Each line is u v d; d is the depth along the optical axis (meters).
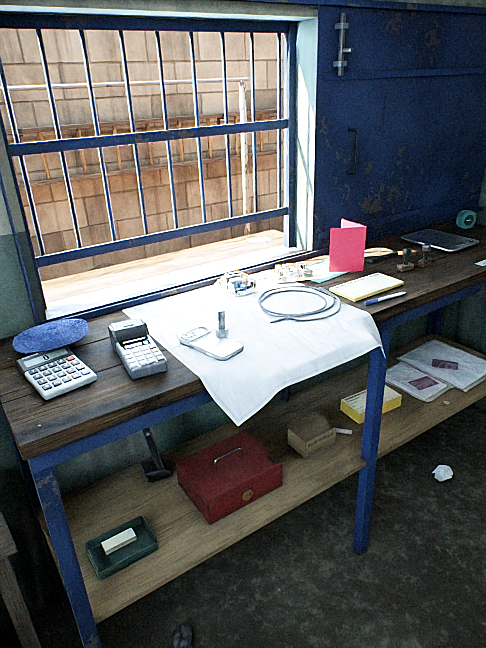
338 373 2.035
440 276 1.483
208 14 1.249
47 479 0.912
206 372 1.035
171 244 4.532
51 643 1.496
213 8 1.226
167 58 3.927
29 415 0.926
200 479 1.384
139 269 1.630
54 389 0.970
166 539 1.314
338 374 2.011
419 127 1.765
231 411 1.019
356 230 1.482
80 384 0.998
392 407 1.784
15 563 1.475
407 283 1.443
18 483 1.386
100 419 0.919
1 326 1.210
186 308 1.334
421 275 1.496
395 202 1.834
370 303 1.318
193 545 1.294
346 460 1.560
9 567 1.107
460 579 1.637
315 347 1.114
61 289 1.494
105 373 1.051
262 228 5.053
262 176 4.830
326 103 1.499
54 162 3.731
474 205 2.128
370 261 1.601
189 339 1.137
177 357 1.100
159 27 1.279
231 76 4.284
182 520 1.369
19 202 1.231
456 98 1.821
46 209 3.816
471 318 2.362
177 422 1.637
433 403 1.812
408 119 1.720
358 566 1.694
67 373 1.023
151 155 4.055
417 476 2.062
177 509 1.405
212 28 1.357
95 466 1.513
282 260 1.609
